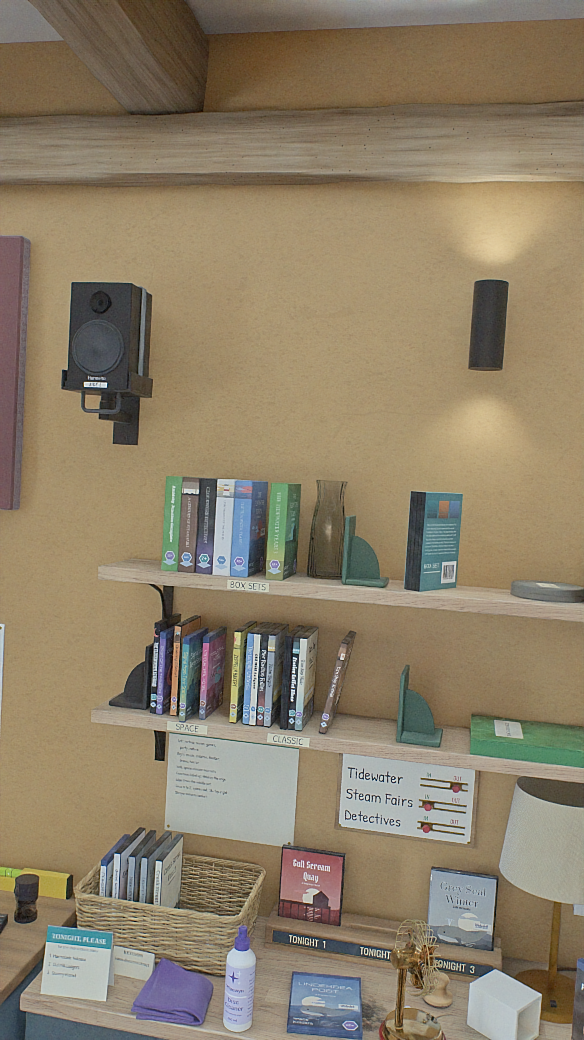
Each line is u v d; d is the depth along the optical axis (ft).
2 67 6.522
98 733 6.621
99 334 5.869
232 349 6.268
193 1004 5.168
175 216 6.307
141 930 5.673
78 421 6.534
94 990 5.310
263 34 6.116
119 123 6.142
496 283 5.592
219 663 6.119
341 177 5.902
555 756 5.355
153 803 6.558
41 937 5.957
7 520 6.690
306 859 6.047
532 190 5.803
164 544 5.844
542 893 5.223
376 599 5.517
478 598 5.397
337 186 6.062
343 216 6.063
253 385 6.250
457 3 5.605
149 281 6.370
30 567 6.670
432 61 5.893
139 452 6.448
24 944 5.859
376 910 6.250
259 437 6.259
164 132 6.078
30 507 6.646
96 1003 5.270
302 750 6.304
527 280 5.837
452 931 5.866
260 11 5.847
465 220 5.899
